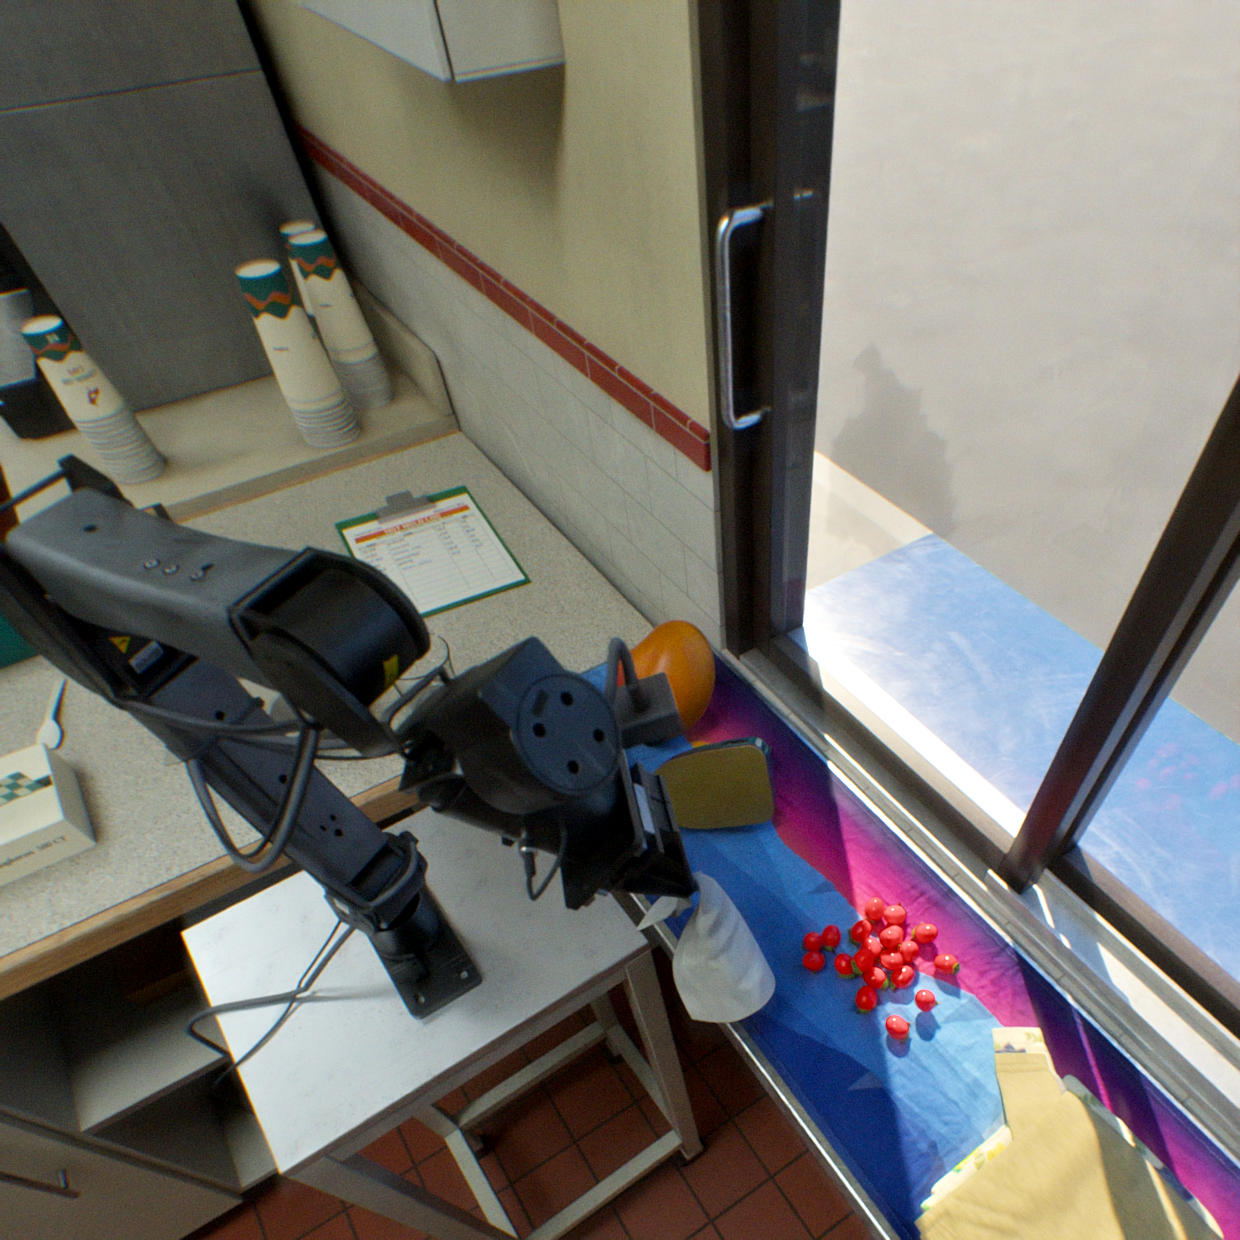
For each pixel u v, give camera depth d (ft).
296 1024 2.410
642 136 2.074
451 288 3.774
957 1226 1.963
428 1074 2.317
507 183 2.804
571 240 2.636
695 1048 5.610
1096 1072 2.255
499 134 2.679
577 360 2.990
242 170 4.342
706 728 3.033
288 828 1.395
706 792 2.631
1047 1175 1.989
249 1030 2.401
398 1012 2.428
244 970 2.516
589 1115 5.352
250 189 4.411
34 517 1.318
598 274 2.601
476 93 2.670
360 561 1.185
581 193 2.446
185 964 3.948
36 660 3.550
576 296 2.799
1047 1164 2.005
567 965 2.512
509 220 2.932
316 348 4.222
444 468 4.407
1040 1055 2.265
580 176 2.404
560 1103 5.401
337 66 3.566
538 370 3.404
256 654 1.157
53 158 3.937
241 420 4.731
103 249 4.249
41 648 1.563
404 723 1.294
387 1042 2.374
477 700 1.052
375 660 1.182
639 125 2.062
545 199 2.642
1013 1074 2.237
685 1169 5.146
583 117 2.244
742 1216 4.982
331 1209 5.036
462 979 2.452
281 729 1.329
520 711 1.085
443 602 3.721
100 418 4.076
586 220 2.499
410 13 2.026
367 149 3.774
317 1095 2.285
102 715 3.350
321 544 4.019
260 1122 2.244
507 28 2.066
